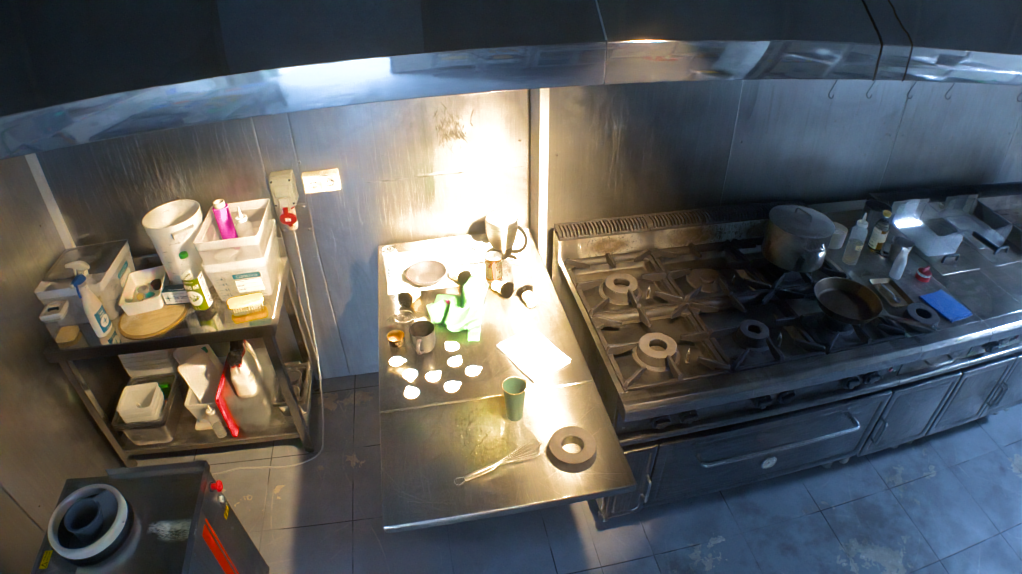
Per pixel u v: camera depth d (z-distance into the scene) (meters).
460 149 2.489
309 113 2.270
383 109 2.321
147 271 2.392
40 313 2.111
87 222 2.327
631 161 2.471
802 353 2.045
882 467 2.507
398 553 2.278
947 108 2.590
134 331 2.146
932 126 2.641
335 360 3.055
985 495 2.306
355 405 2.956
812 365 1.921
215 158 2.296
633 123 2.366
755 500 2.424
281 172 2.371
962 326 2.050
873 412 2.192
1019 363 2.290
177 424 2.600
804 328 2.091
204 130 2.218
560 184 2.476
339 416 2.895
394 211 2.605
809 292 2.284
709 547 2.254
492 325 2.181
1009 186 2.804
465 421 1.801
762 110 2.431
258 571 1.970
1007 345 2.211
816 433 2.181
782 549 2.218
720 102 2.375
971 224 2.710
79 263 2.067
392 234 2.672
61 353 2.072
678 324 2.203
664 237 2.510
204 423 2.603
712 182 2.610
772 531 2.291
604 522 2.379
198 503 1.575
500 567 2.224
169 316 2.222
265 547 2.285
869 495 2.390
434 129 2.413
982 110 2.636
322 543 2.310
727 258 2.555
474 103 2.378
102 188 2.257
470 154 2.511
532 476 1.628
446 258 2.558
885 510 2.316
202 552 1.543
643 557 2.238
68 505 1.502
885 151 2.682
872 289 2.268
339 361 3.064
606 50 1.009
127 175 2.251
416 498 1.573
